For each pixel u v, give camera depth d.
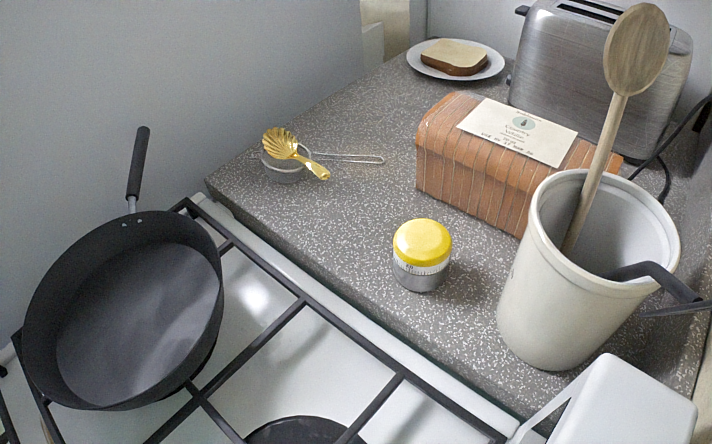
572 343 0.307
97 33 0.502
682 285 0.184
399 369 0.376
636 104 0.479
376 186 0.547
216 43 0.690
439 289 0.433
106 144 0.599
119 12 0.514
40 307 0.401
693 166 0.538
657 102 0.459
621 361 0.205
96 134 0.576
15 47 0.412
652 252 0.286
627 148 0.529
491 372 0.365
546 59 0.535
